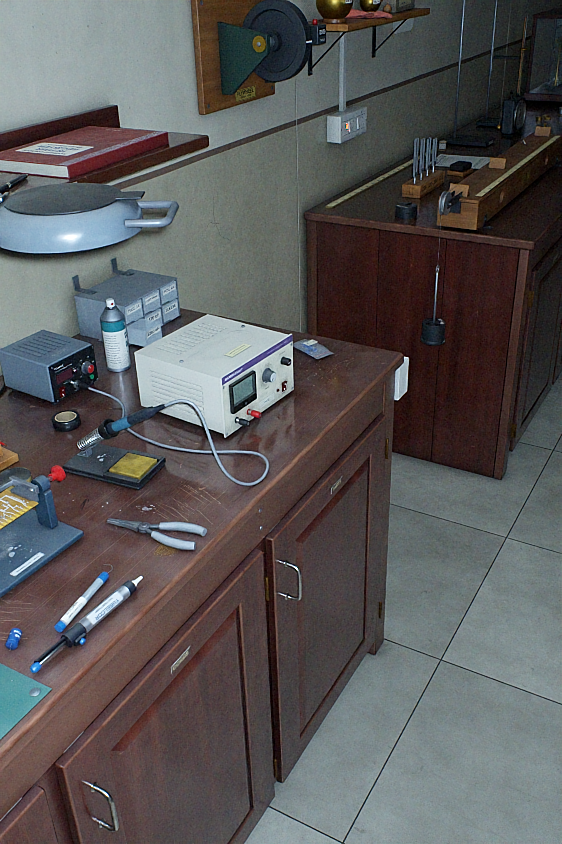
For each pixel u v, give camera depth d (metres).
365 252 2.841
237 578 1.410
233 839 1.655
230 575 1.416
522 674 2.191
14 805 1.049
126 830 1.278
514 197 2.911
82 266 1.992
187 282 2.384
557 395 3.516
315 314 3.055
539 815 1.839
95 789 1.155
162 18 2.042
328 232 2.878
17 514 1.215
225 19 2.226
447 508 2.840
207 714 1.419
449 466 3.060
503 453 2.920
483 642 2.295
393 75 3.289
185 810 1.428
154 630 1.235
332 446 1.674
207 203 2.383
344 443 1.727
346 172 3.119
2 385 1.785
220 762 1.509
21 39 1.688
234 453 1.520
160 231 2.223
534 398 3.109
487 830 1.811
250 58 2.198
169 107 2.141
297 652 1.722
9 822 1.023
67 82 1.821
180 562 1.254
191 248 2.364
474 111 4.242
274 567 1.529
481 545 2.662
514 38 4.551
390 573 2.556
